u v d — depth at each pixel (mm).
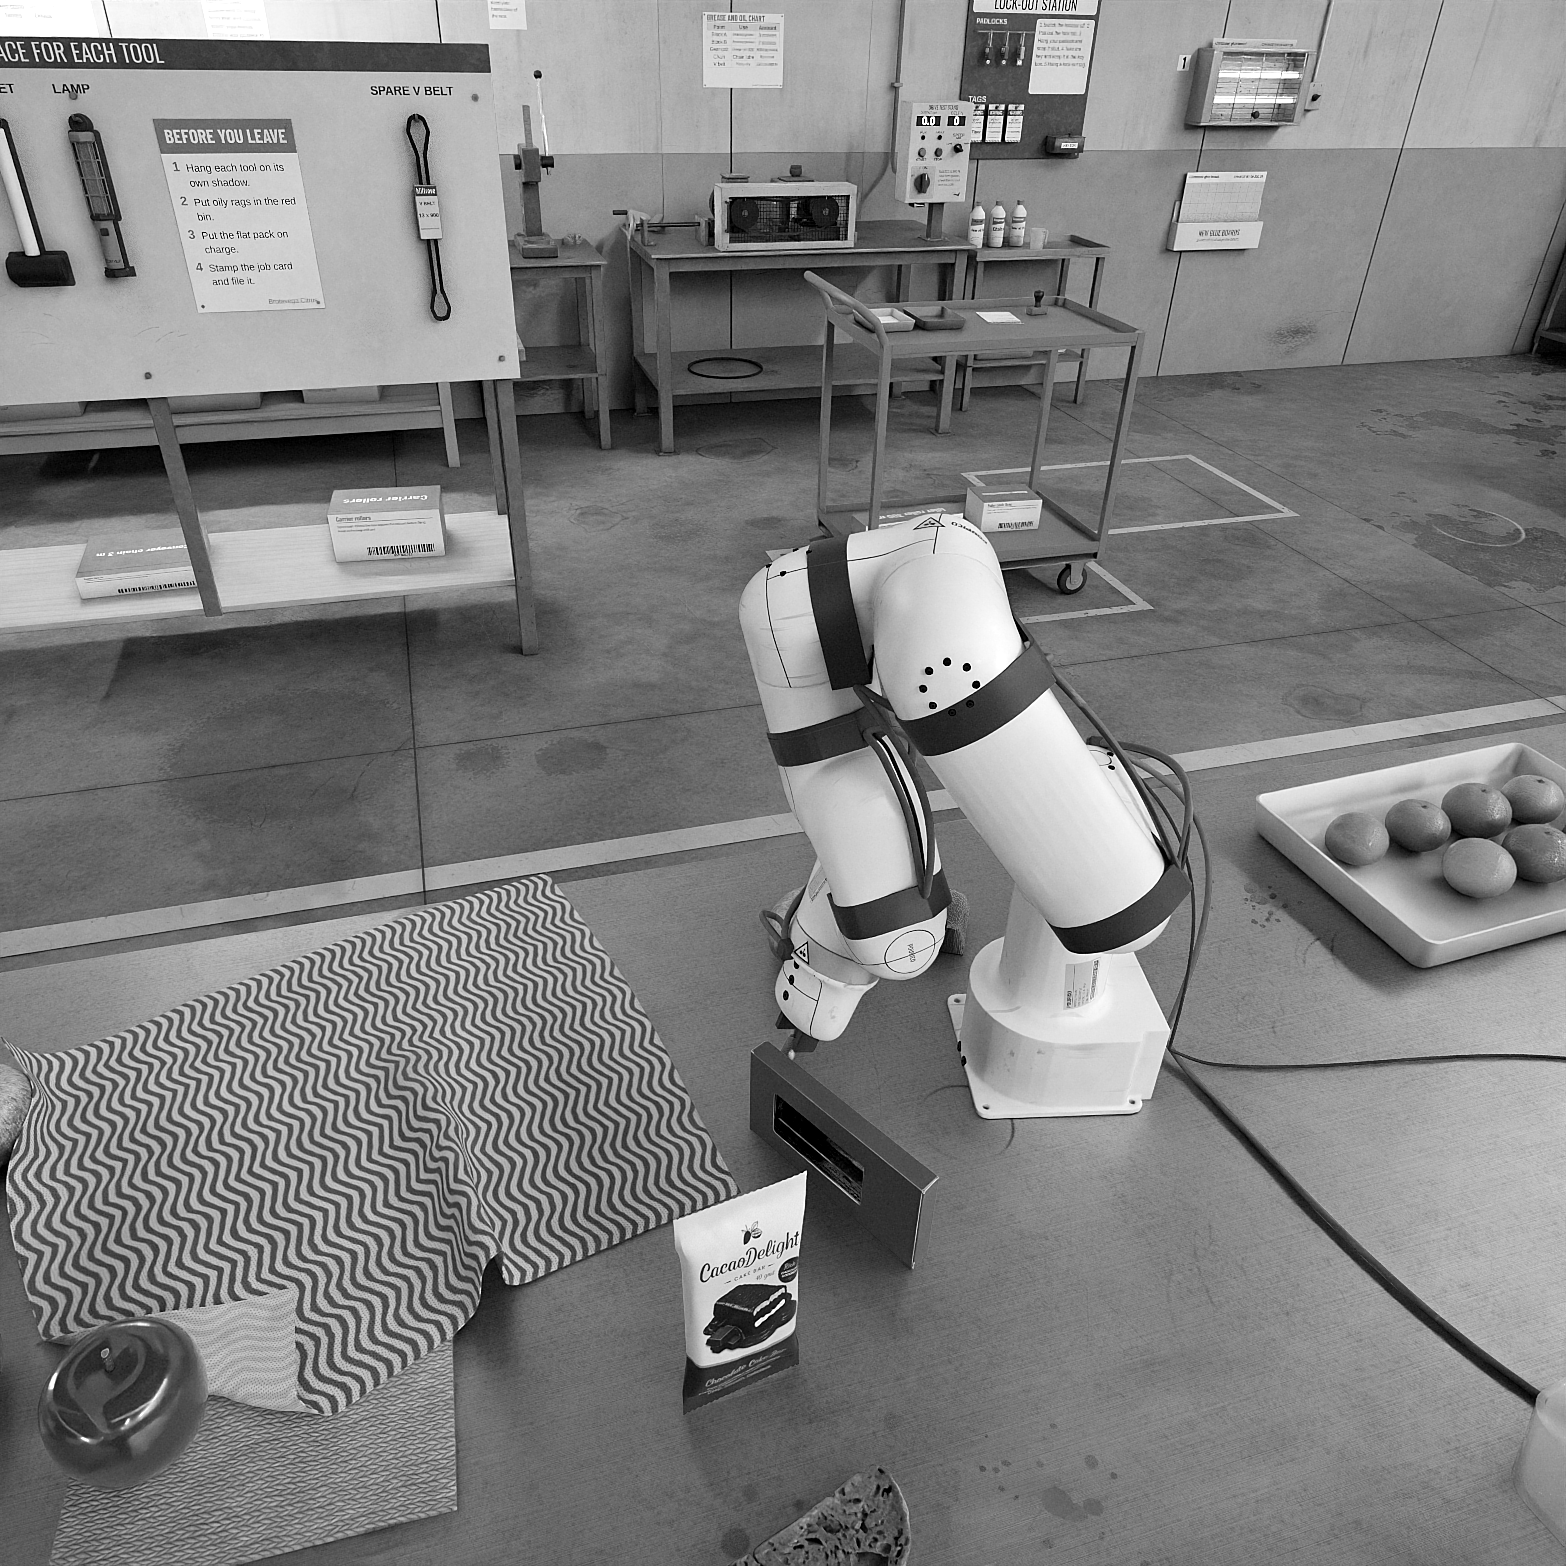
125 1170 832
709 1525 650
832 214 4627
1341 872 1097
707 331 5359
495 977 1007
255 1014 965
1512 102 5872
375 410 4516
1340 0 5364
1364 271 6146
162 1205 808
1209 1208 830
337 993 987
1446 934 1079
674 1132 874
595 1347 734
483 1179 832
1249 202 5729
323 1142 855
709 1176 842
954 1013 977
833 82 4953
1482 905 1116
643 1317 752
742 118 4929
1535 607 3806
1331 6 5346
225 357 2685
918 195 4677
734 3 4698
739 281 5280
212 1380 697
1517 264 6388
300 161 2524
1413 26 5524
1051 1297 770
